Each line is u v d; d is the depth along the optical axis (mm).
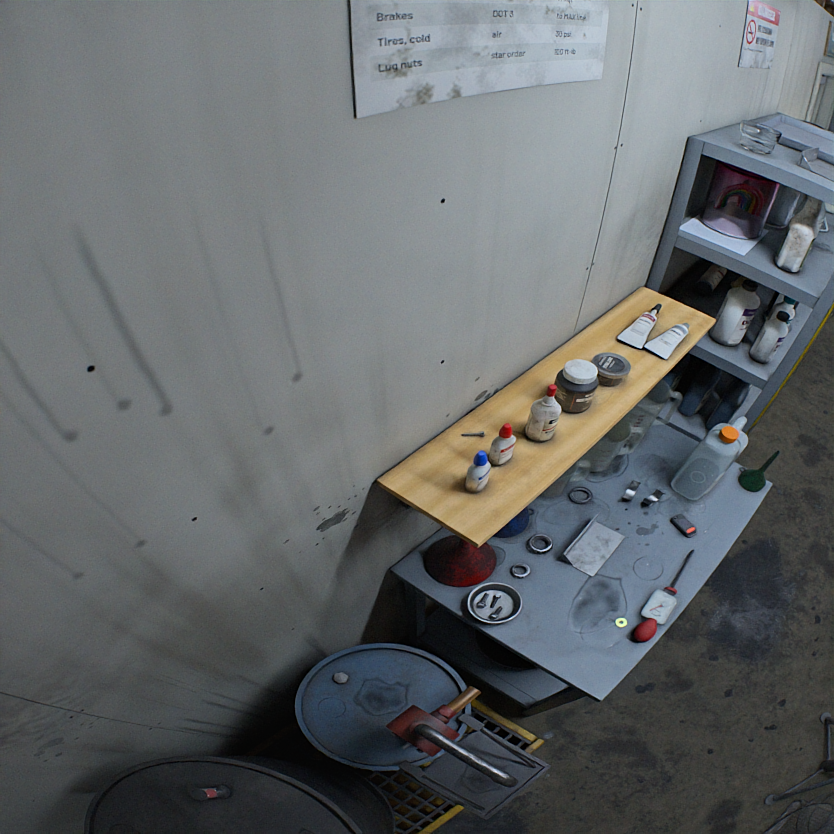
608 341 1167
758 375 1295
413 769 1013
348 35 357
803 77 1396
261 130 383
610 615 1202
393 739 1081
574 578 1272
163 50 272
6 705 563
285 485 759
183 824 775
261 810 819
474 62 466
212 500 661
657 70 710
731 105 1036
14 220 292
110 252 369
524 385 1078
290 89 369
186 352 492
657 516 1381
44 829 893
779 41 1011
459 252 695
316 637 1283
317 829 794
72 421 440
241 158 392
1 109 226
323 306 587
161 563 660
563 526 1370
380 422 836
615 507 1404
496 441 905
